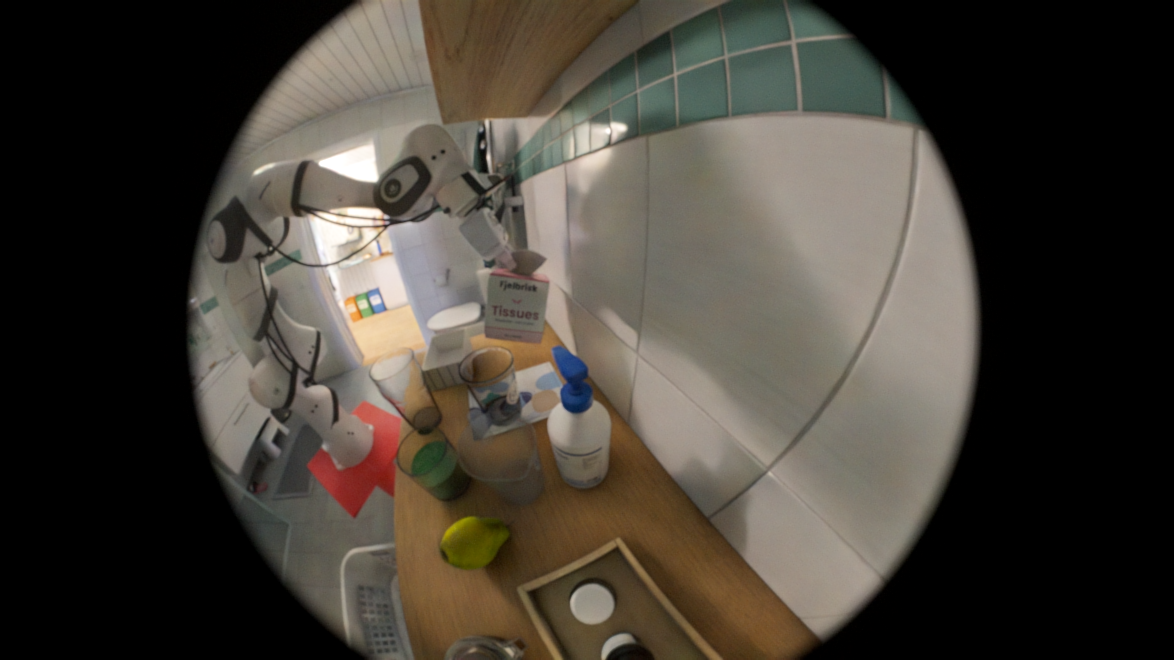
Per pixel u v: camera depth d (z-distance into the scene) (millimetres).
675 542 202
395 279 2852
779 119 74
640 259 241
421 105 1116
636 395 328
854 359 79
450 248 1838
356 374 1699
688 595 140
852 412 79
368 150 1772
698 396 212
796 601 80
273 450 695
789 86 58
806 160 74
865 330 70
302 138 668
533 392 445
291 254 1029
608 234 282
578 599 97
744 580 136
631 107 168
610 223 271
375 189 246
